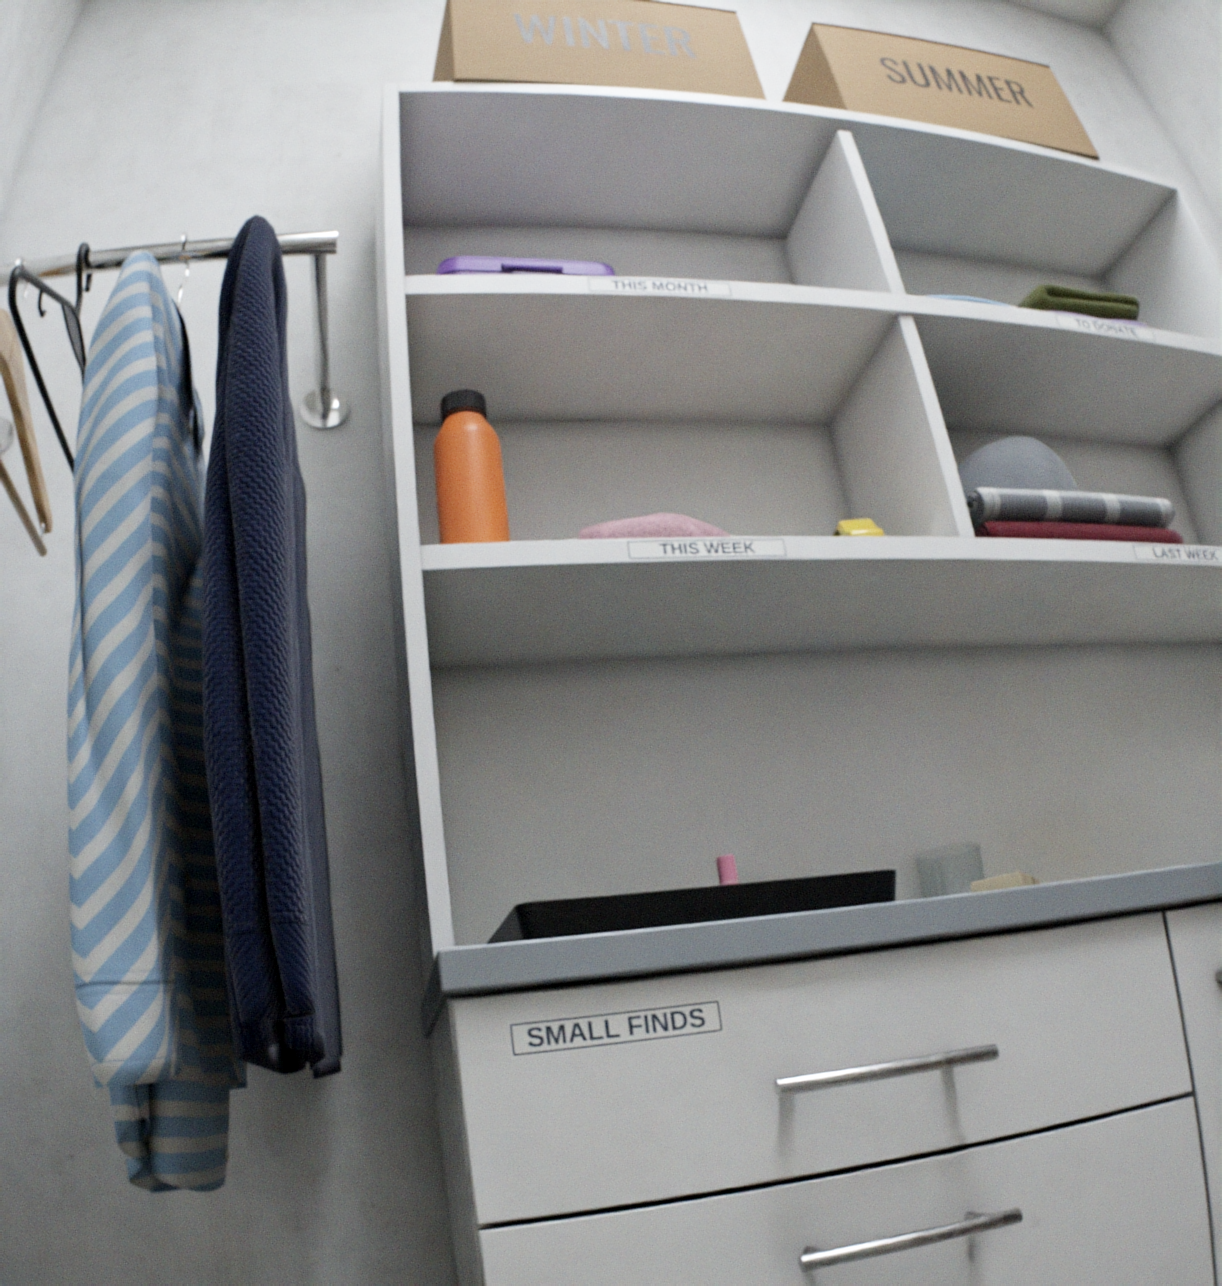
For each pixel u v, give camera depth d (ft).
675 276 4.829
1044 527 3.935
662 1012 2.591
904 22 5.876
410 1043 3.794
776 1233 2.506
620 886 4.041
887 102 4.378
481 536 3.599
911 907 2.739
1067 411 4.796
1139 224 4.966
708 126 4.263
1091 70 6.196
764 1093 2.588
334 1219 3.588
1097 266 5.323
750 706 4.326
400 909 3.907
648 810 4.136
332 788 3.971
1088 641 4.695
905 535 4.180
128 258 2.483
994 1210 2.617
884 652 4.507
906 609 4.129
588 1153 2.476
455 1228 3.321
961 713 4.505
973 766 4.452
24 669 3.853
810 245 4.704
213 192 4.558
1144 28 5.975
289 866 2.142
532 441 4.453
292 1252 3.531
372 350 4.475
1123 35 6.243
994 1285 2.566
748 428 4.671
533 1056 2.510
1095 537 3.972
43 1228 3.373
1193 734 4.729
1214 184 5.902
